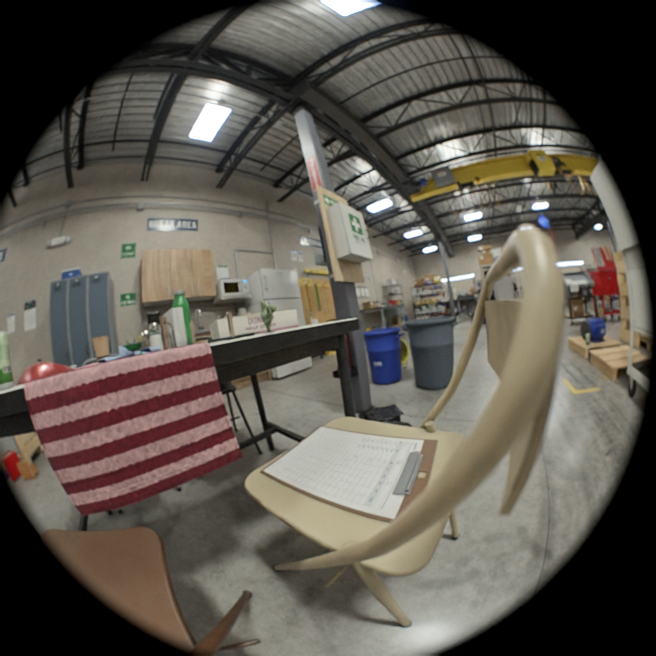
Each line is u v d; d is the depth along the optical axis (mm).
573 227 2905
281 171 3515
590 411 336
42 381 104
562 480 219
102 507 125
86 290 1345
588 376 565
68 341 1164
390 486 271
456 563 236
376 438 431
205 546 428
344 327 609
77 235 1314
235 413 1871
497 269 154
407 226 5962
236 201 3321
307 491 298
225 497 741
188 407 287
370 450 391
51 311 961
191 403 292
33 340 849
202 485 817
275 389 2544
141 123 1042
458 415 1091
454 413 1132
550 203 2872
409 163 3368
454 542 320
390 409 1234
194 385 299
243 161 2956
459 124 1720
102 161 1203
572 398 557
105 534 98
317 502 272
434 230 5670
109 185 1520
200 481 850
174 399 272
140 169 1862
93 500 117
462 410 1130
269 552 442
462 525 372
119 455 185
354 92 1530
